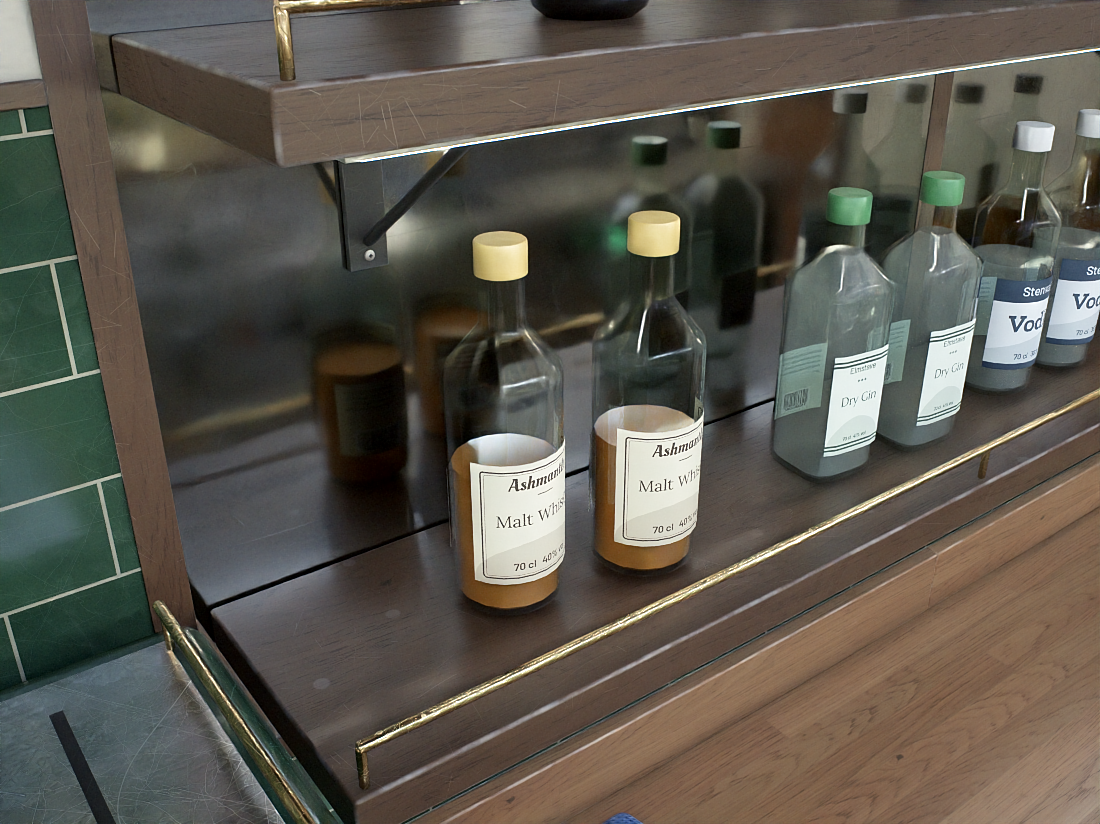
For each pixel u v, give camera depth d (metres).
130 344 0.678
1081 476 1.576
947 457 0.980
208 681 0.600
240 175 0.682
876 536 0.863
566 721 0.703
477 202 0.797
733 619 0.777
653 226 0.709
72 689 0.639
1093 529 1.603
